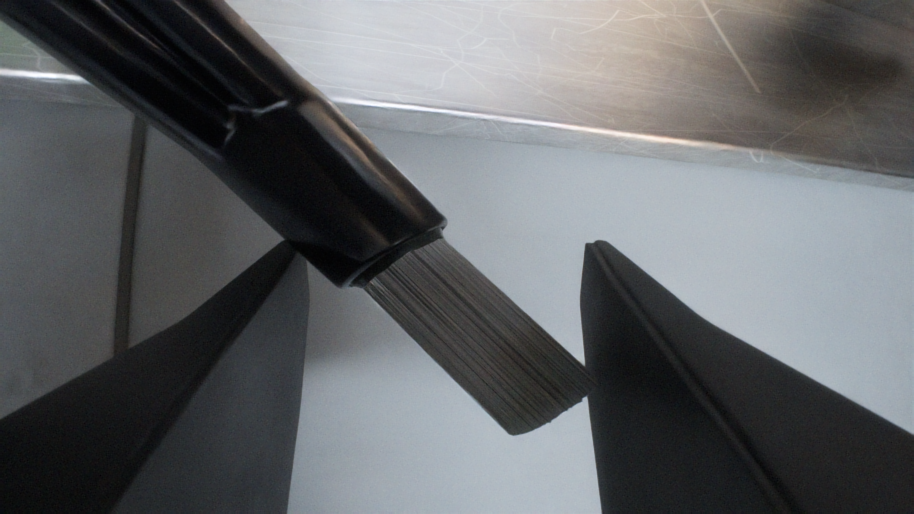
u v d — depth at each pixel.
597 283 0.091
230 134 0.084
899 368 0.251
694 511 0.058
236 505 0.068
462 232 0.206
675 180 0.243
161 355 0.064
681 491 0.061
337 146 0.085
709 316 0.226
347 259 0.084
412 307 0.085
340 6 0.189
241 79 0.080
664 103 0.219
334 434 0.171
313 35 0.182
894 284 0.267
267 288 0.081
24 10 0.063
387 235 0.083
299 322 0.095
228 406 0.067
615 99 0.211
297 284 0.093
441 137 0.216
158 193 0.178
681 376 0.062
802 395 0.058
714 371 0.062
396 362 0.184
